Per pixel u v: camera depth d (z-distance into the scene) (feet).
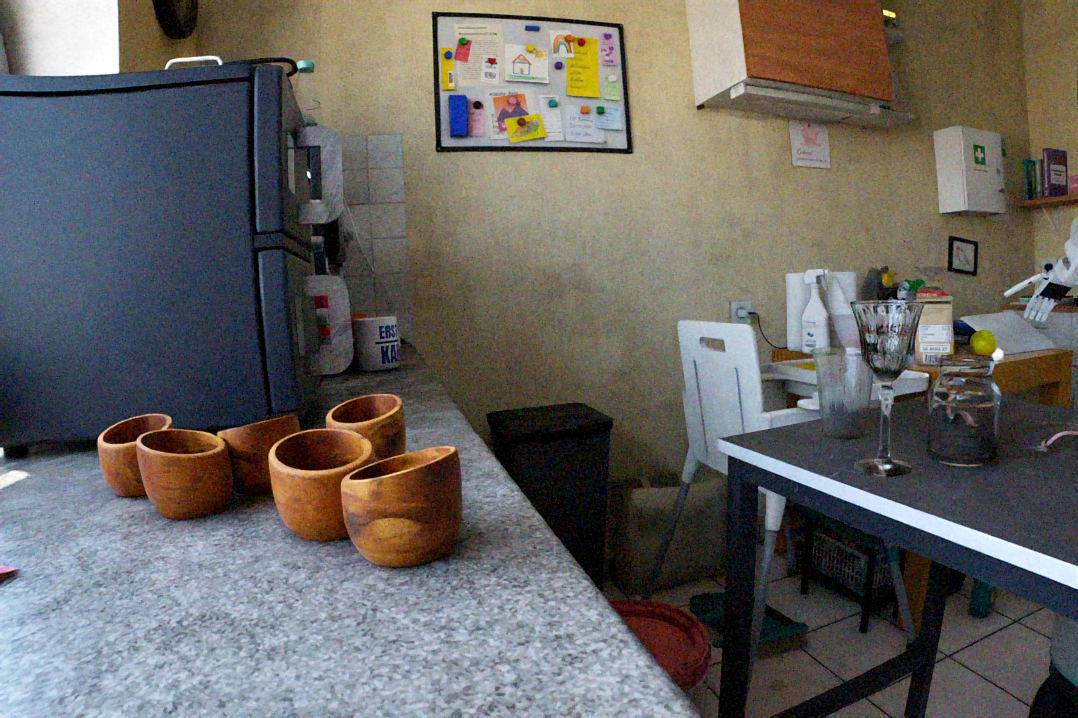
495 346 5.706
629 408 6.183
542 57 5.519
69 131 1.497
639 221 6.016
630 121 5.884
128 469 1.166
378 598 0.774
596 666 0.605
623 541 6.075
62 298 1.544
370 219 5.248
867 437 2.455
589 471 5.070
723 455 4.533
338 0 4.911
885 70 5.569
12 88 1.437
